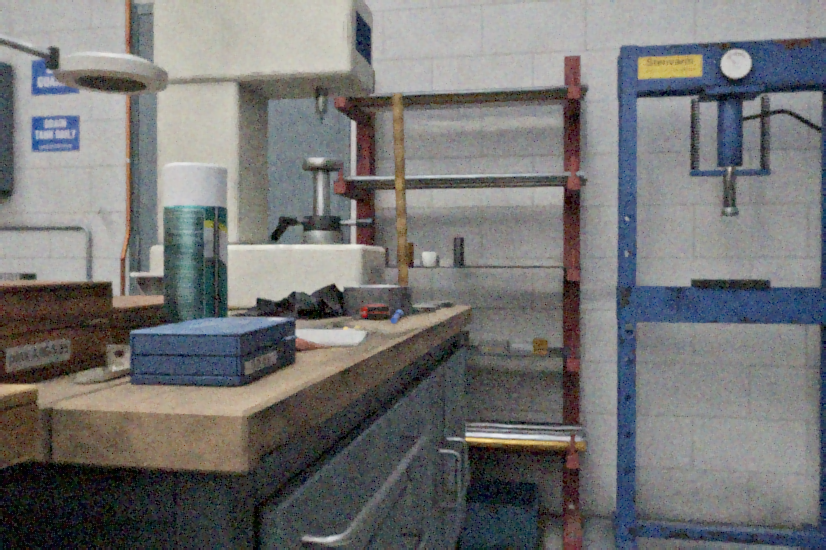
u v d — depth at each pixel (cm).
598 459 296.3
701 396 289.1
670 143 290.3
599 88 295.0
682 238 289.8
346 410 76.4
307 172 317.2
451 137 305.9
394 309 133.0
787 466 283.6
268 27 152.5
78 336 64.0
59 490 51.5
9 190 340.4
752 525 286.3
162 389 55.0
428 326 114.3
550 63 298.4
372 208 303.1
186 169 72.7
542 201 299.4
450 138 305.9
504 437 268.5
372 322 120.1
